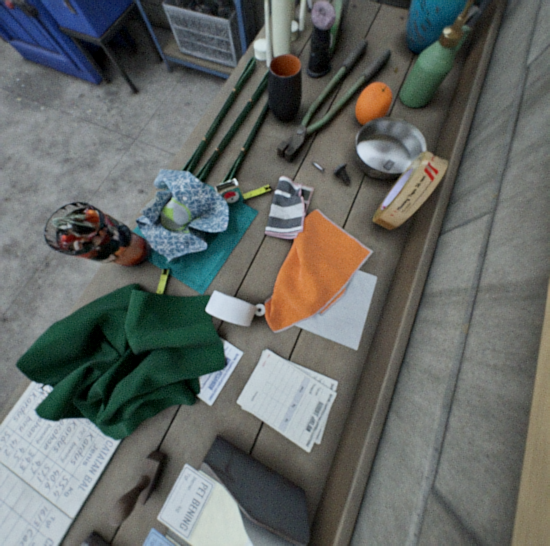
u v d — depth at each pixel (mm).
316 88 474
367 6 540
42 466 298
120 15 1346
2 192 1424
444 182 328
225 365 330
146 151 1483
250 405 313
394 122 400
